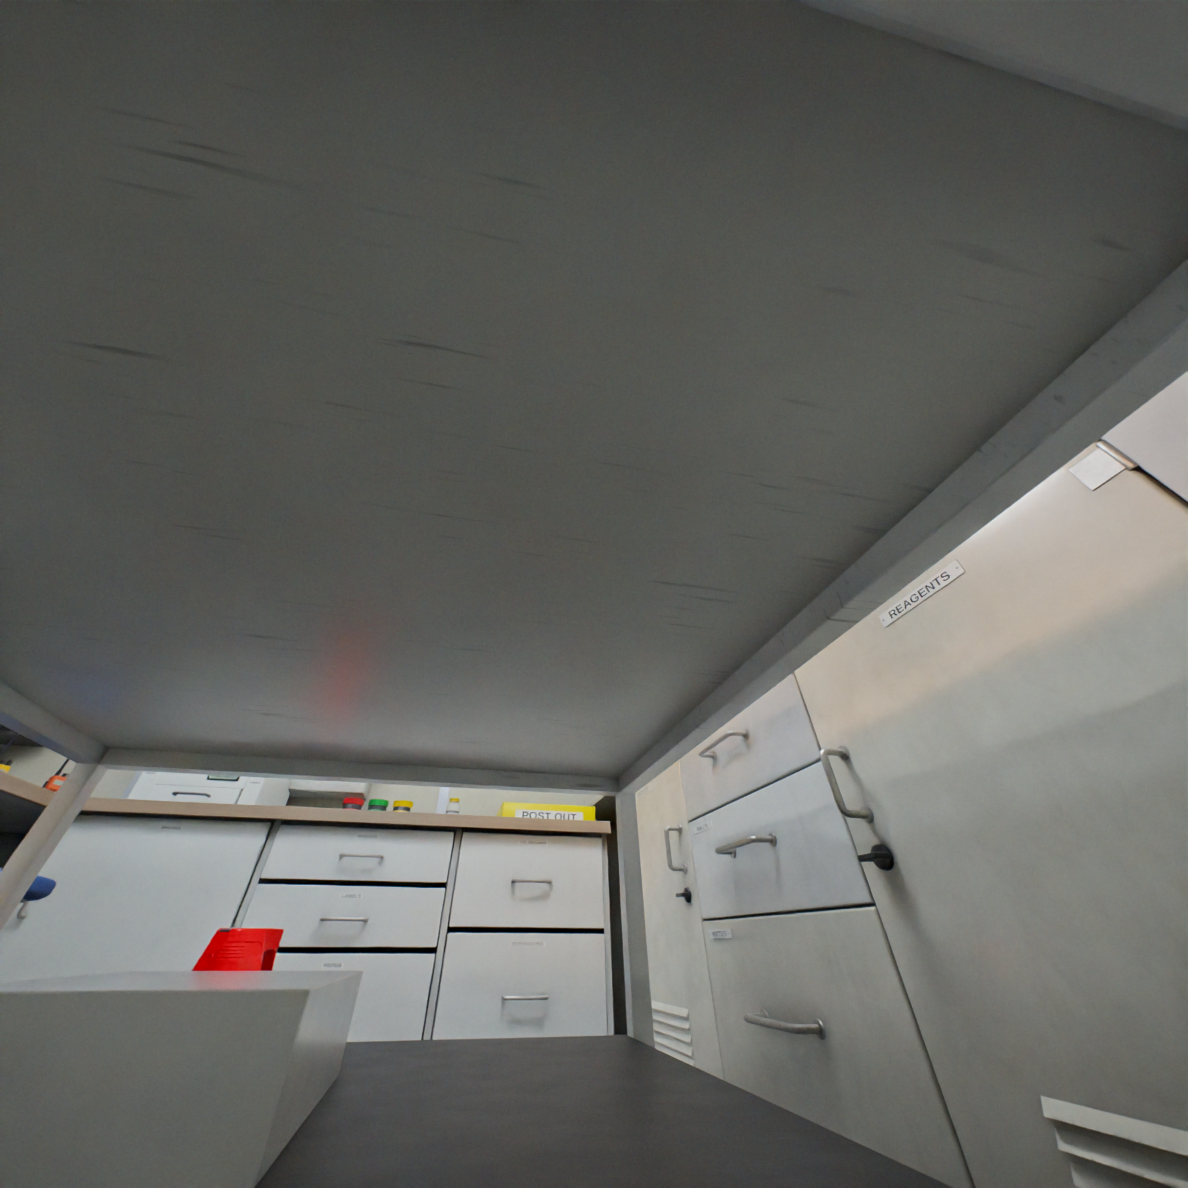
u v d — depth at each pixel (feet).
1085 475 1.705
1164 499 1.494
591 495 1.418
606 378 1.126
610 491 1.405
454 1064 2.138
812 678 2.909
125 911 4.524
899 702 2.294
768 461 1.317
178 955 4.400
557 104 0.759
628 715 2.769
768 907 2.954
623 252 0.921
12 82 0.742
